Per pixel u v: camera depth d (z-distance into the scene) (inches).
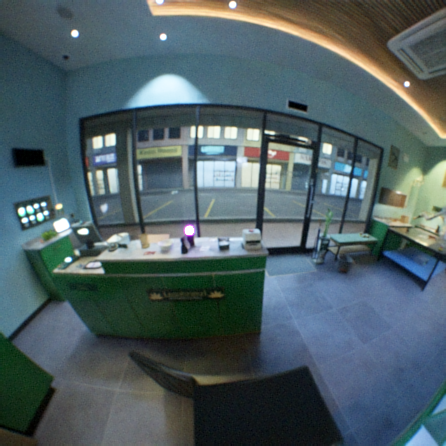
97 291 29.97
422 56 30.75
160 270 34.57
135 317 37.40
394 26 24.41
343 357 47.44
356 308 72.27
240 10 29.04
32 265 29.00
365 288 88.14
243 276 42.51
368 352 48.16
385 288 87.75
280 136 87.45
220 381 37.33
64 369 19.66
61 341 26.30
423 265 99.43
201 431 13.48
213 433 13.61
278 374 25.16
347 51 46.87
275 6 27.49
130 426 17.29
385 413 26.03
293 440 13.74
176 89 57.67
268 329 59.74
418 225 142.31
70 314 37.73
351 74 62.58
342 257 110.12
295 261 115.14
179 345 46.04
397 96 67.81
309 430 15.12
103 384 23.30
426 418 16.35
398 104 76.27
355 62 53.70
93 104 42.17
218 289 41.67
